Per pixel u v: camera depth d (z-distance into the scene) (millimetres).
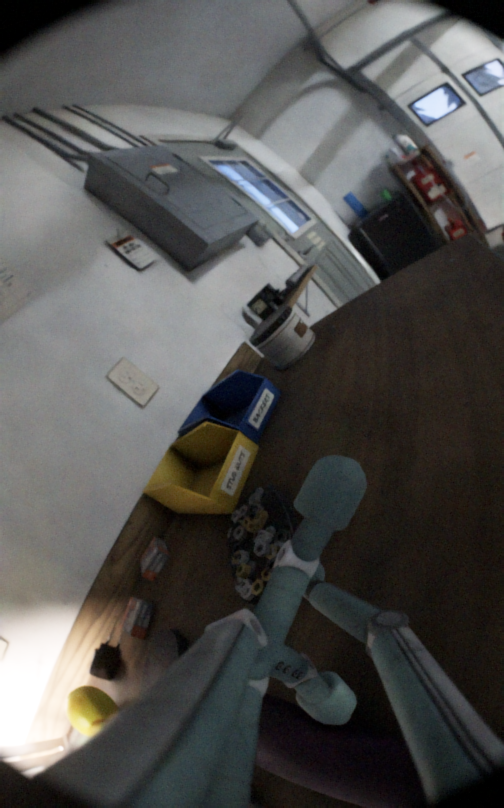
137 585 349
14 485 295
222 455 426
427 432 168
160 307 584
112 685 177
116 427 452
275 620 63
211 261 742
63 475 361
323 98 1154
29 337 366
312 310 1028
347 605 76
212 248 653
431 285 281
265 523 223
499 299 166
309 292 1066
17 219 349
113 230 540
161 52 407
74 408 406
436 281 276
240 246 863
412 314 279
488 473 110
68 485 362
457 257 263
